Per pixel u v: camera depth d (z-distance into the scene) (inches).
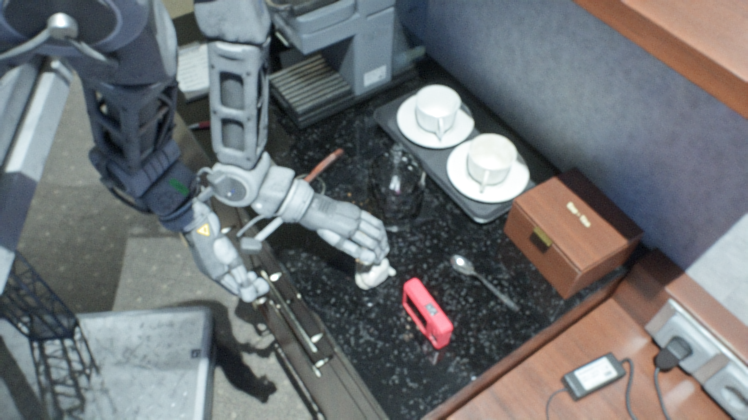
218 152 30.31
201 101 46.30
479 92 47.03
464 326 35.18
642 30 21.68
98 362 60.90
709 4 21.77
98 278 74.96
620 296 40.45
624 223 35.55
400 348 34.25
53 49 14.71
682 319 36.09
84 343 62.12
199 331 63.22
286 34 40.25
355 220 33.05
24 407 57.98
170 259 76.89
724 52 20.09
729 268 34.32
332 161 42.33
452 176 40.96
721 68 19.79
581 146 40.04
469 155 39.84
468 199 40.72
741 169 30.74
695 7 21.63
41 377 59.82
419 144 43.74
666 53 21.28
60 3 13.01
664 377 38.04
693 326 35.68
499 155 41.65
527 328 35.19
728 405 35.60
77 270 75.60
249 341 70.28
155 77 17.73
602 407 36.78
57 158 86.90
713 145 31.47
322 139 44.13
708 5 21.73
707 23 21.06
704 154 32.20
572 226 35.33
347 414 48.00
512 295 36.51
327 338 39.90
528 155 42.59
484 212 40.08
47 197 82.54
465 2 43.35
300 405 65.83
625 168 37.57
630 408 36.55
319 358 46.84
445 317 32.89
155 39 16.47
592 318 40.47
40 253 77.01
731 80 19.69
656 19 21.14
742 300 34.59
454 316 35.56
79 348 61.77
